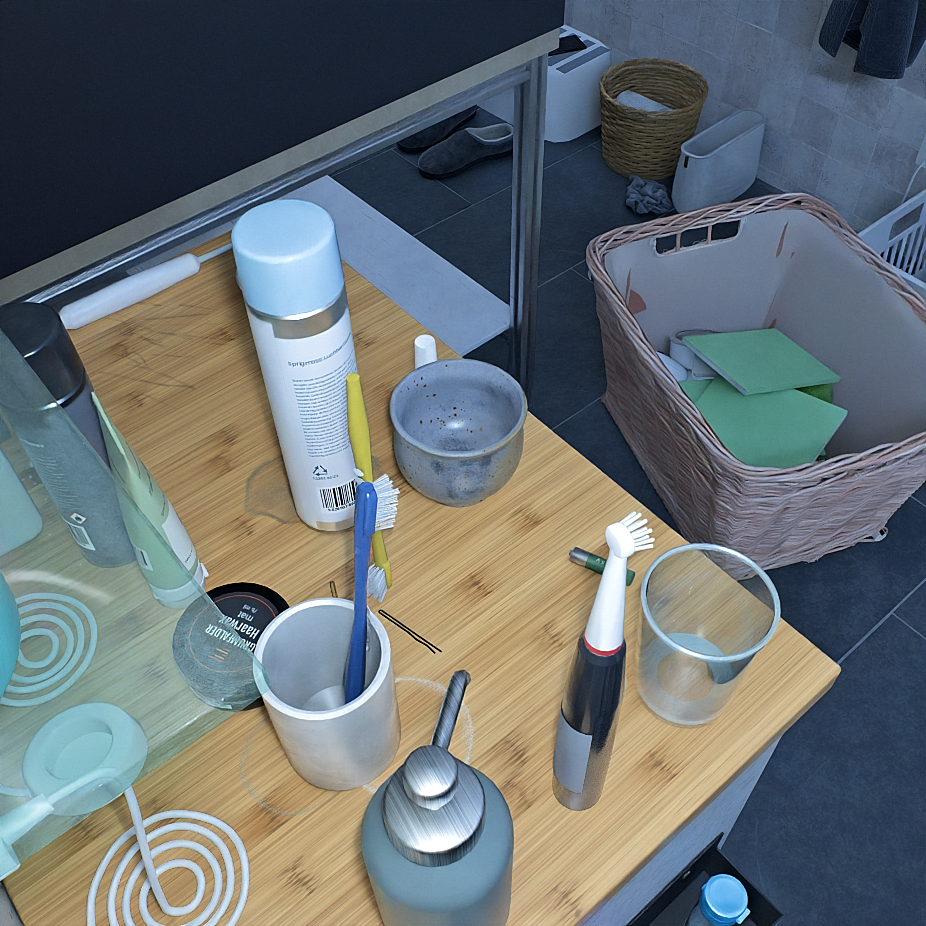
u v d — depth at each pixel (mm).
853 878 1315
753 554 1565
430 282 1797
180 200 1068
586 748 465
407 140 2465
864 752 1430
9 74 864
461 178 2415
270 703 474
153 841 526
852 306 1648
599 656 410
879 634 1557
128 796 421
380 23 1099
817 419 1577
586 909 499
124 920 497
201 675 554
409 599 623
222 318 804
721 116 2386
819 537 1588
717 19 2249
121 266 1078
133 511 539
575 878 509
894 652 1535
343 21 1065
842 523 1552
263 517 668
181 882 512
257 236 494
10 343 506
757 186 2365
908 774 1406
